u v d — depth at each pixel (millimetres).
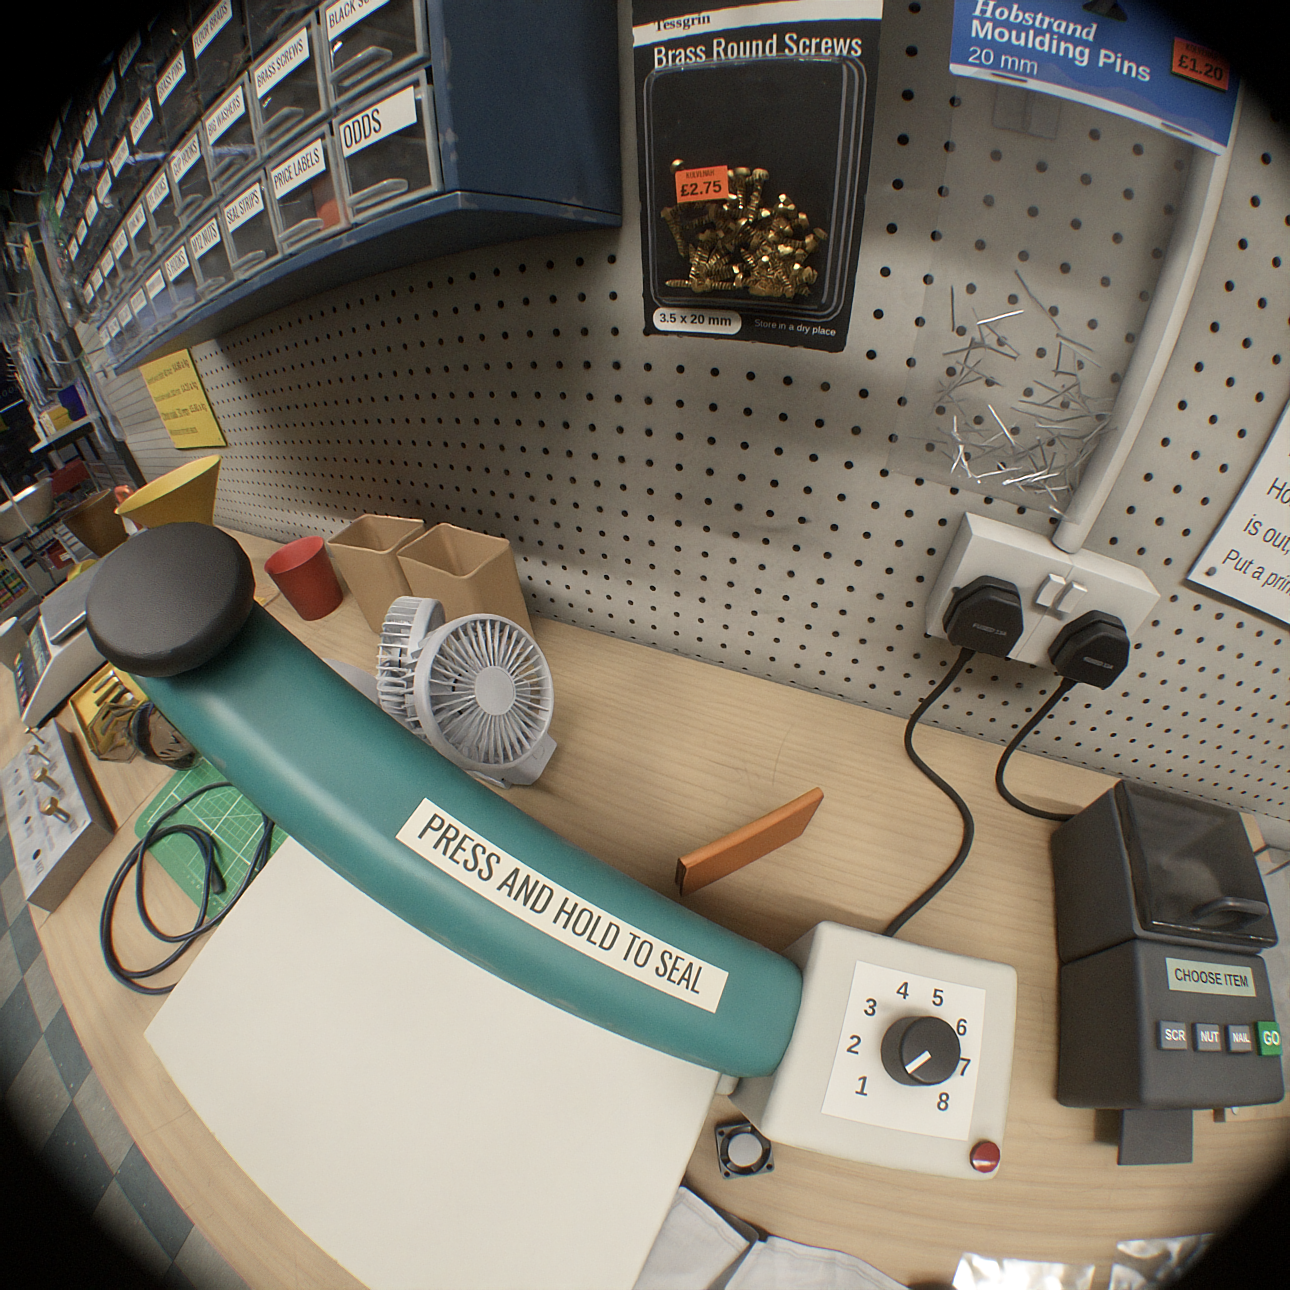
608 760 379
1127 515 217
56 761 287
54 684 364
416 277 289
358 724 126
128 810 297
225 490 666
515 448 378
